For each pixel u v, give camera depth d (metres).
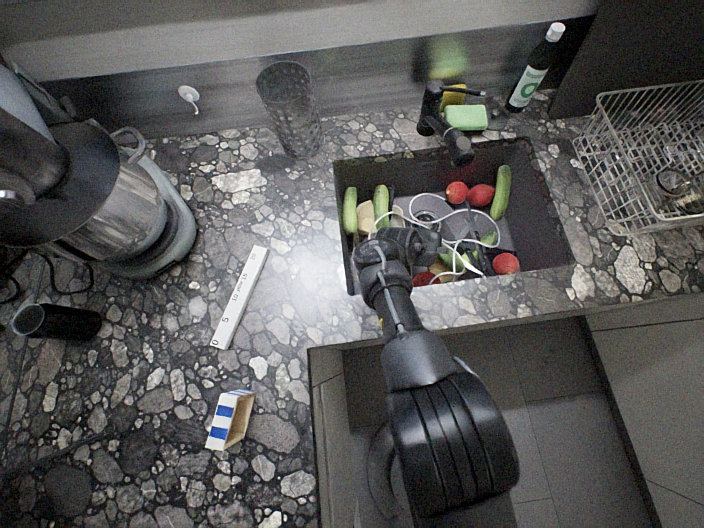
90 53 0.567
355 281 0.873
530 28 0.635
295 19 0.560
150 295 0.645
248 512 0.517
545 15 0.617
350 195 0.839
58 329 0.538
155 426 0.563
